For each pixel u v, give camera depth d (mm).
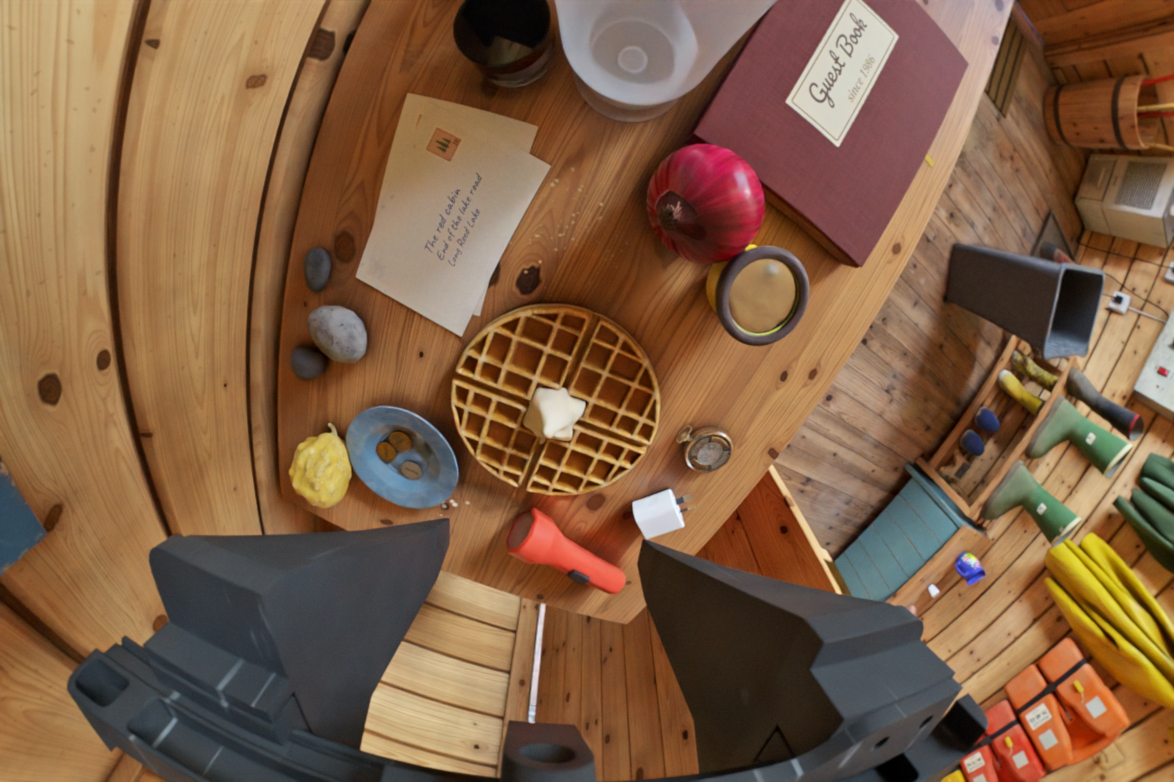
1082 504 770
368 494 380
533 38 171
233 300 233
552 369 303
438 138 233
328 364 311
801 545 457
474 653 943
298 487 301
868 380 1276
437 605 1019
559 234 269
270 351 311
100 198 82
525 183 251
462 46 171
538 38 171
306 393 325
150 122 92
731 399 330
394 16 188
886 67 181
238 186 186
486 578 439
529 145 240
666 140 239
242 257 225
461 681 854
